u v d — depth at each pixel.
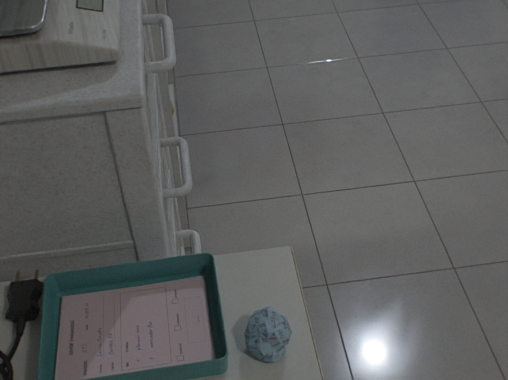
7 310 0.651
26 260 0.709
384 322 1.544
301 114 2.107
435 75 2.234
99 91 0.588
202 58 2.353
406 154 1.957
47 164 0.628
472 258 1.670
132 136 0.614
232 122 2.090
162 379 0.598
